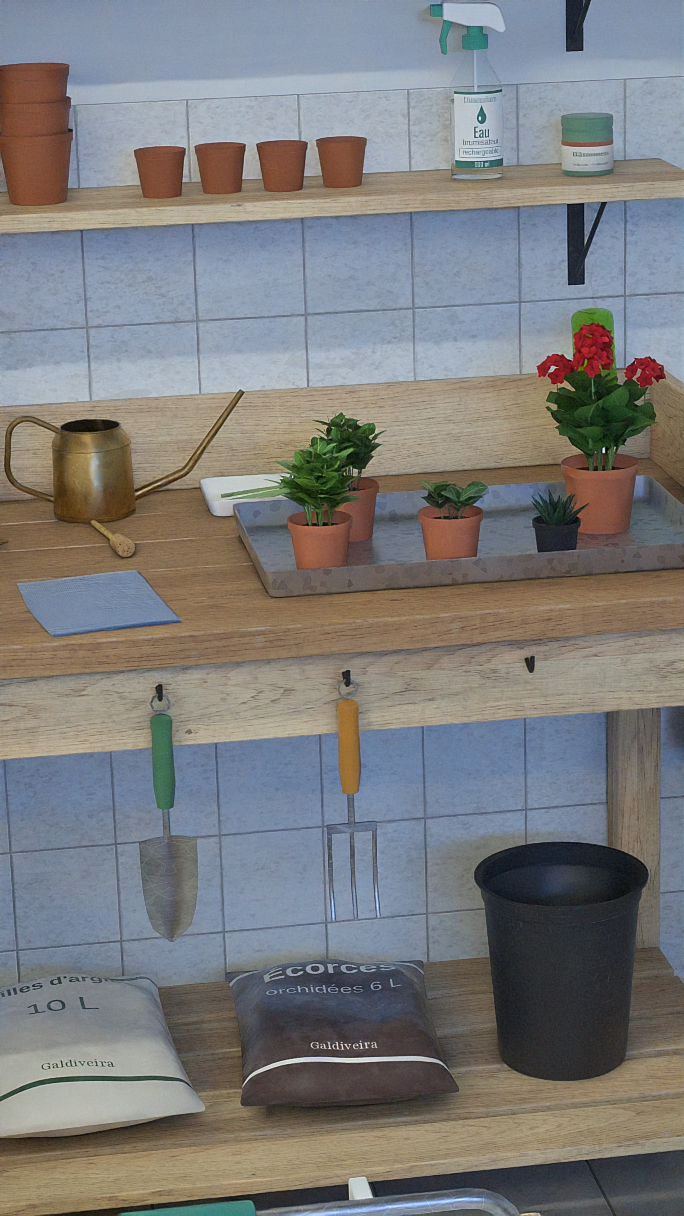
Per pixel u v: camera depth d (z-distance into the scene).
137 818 4.042
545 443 3.961
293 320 3.878
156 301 3.841
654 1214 3.742
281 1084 3.604
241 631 3.258
